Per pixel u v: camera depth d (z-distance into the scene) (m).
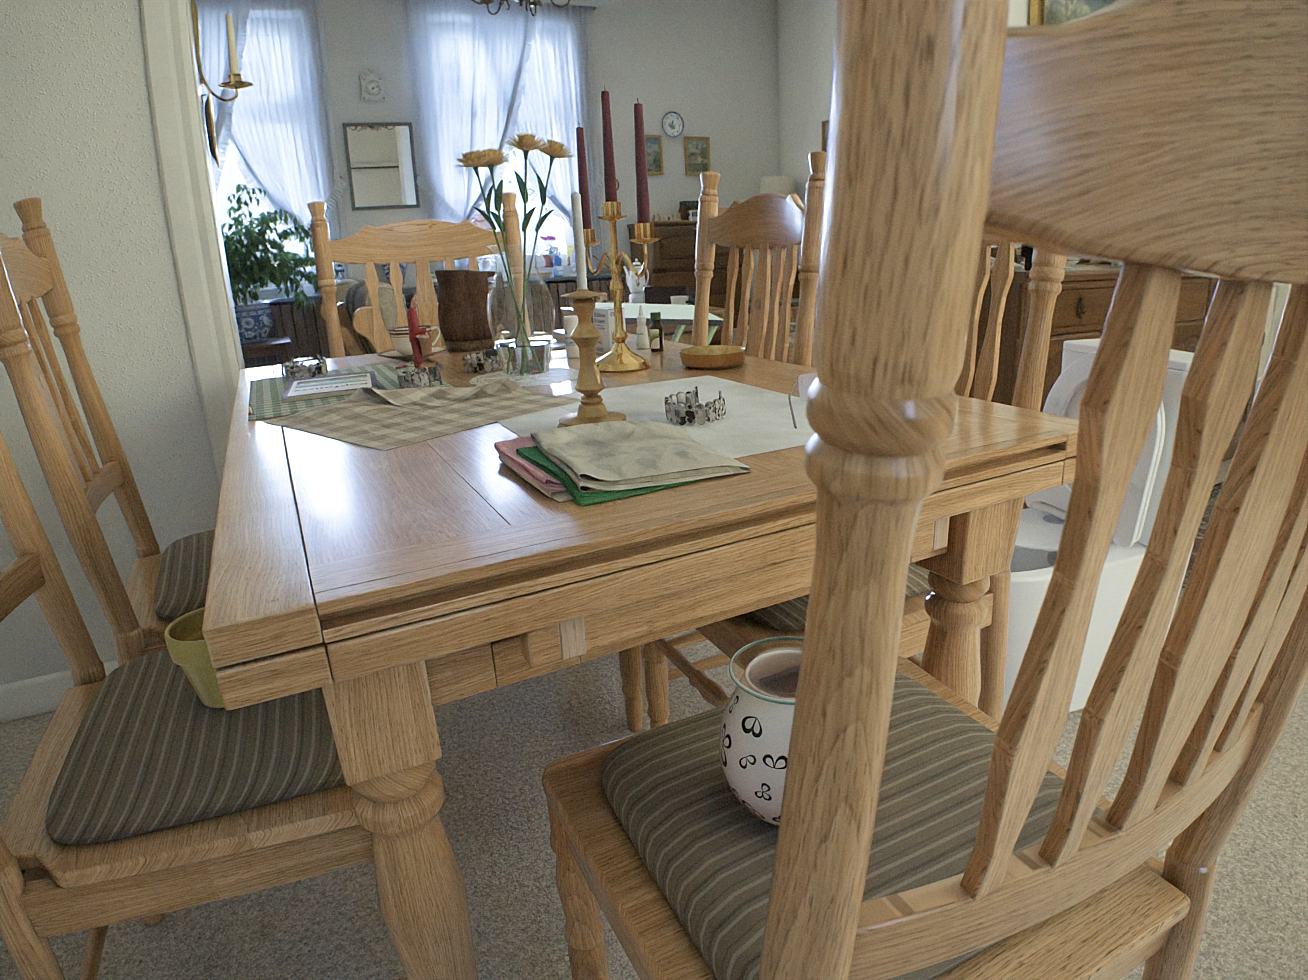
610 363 1.338
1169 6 0.207
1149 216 0.227
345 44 5.367
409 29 5.482
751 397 1.074
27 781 0.756
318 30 5.211
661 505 0.645
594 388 0.897
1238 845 1.179
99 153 1.463
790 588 0.728
